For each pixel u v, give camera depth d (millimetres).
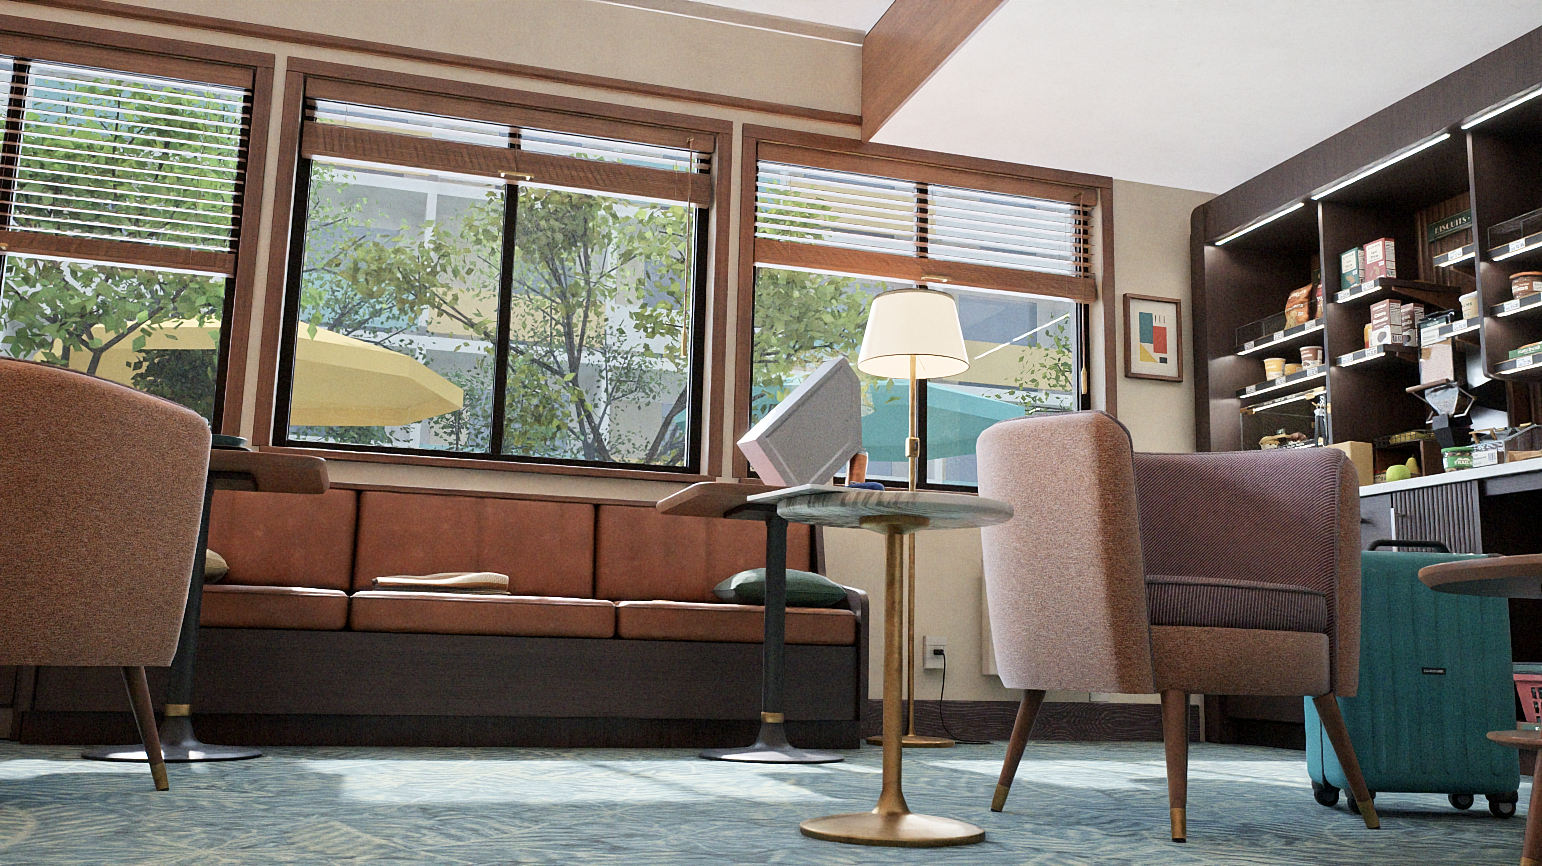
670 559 4538
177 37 4483
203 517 3378
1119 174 5465
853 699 4200
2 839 1845
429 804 2398
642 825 2177
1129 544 2244
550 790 2699
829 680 4186
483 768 3170
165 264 4378
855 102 5210
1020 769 3564
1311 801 2880
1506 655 2667
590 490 4658
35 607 2215
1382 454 4782
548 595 4380
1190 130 5001
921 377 4926
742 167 5008
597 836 2031
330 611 3763
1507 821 2579
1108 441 2258
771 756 3570
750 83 5088
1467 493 4075
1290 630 2412
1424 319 4571
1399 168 4580
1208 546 2781
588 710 3950
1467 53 4327
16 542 2192
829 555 4884
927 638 4908
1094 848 2040
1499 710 2644
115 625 2348
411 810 2301
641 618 4023
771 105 5075
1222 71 4503
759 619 4132
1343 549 2542
